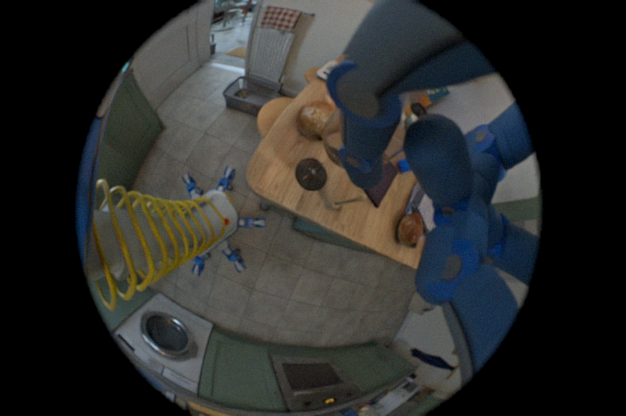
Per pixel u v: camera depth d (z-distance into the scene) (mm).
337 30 452
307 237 1236
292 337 1096
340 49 621
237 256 821
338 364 844
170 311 605
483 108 202
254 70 935
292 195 278
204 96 952
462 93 333
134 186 662
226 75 1031
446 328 941
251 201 1100
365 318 1407
